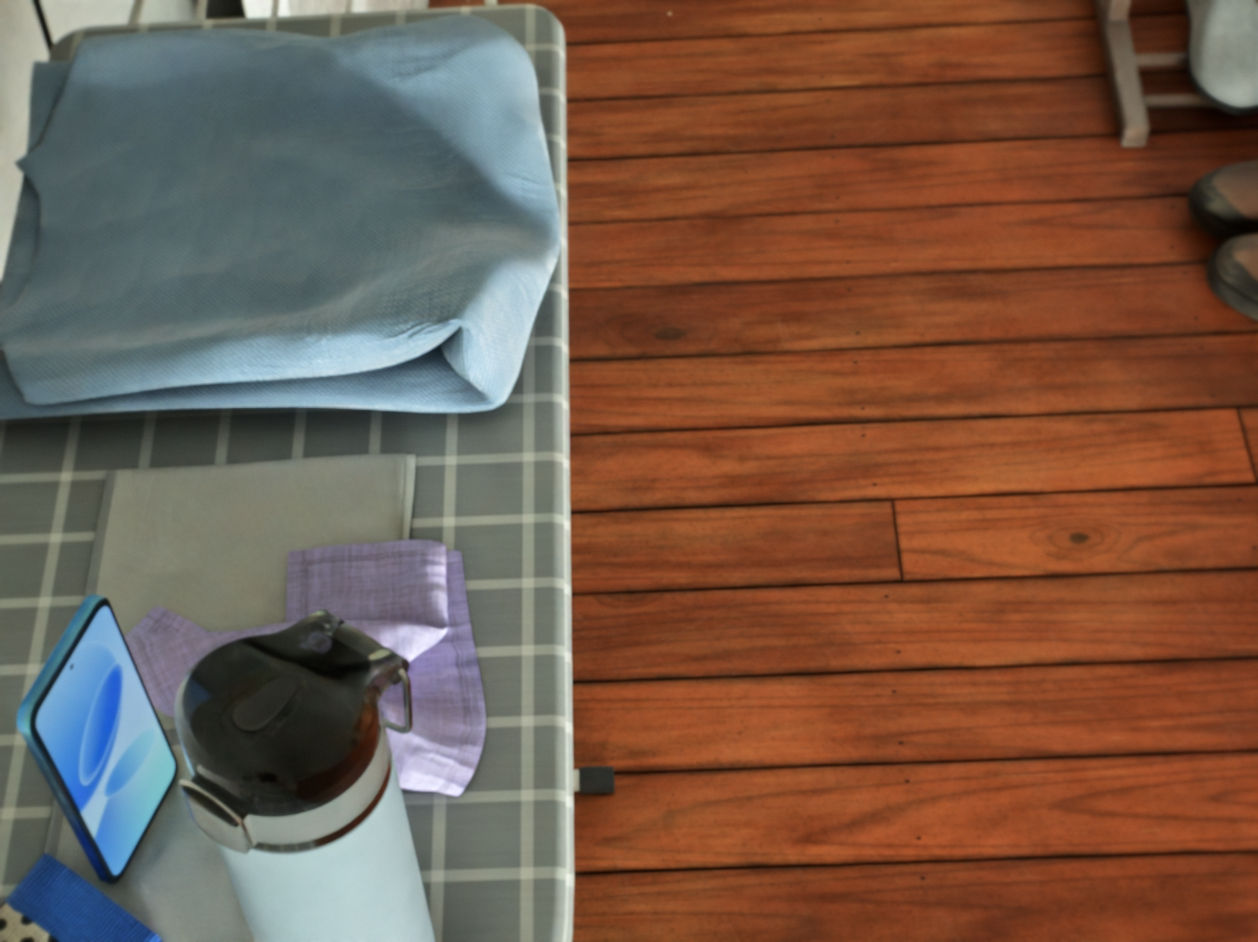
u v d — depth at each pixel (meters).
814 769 2.048
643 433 2.314
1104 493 2.227
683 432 2.311
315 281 1.227
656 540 2.224
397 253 1.236
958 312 2.392
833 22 2.703
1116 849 1.977
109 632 0.935
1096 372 2.328
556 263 1.257
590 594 2.195
